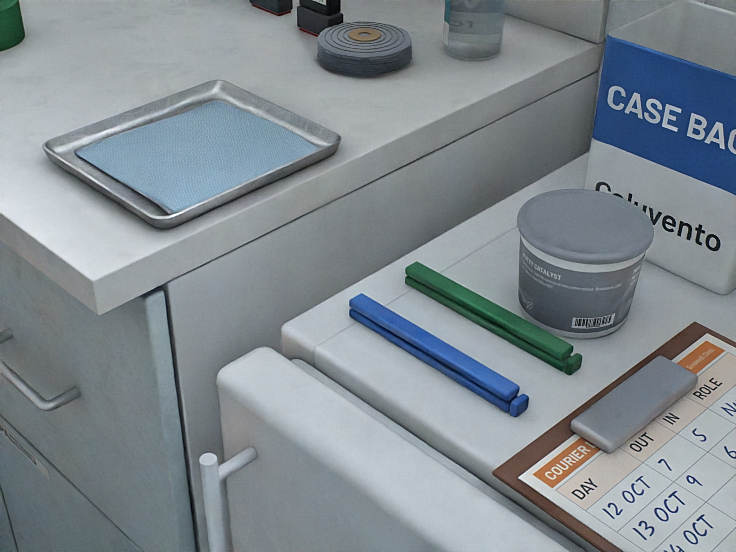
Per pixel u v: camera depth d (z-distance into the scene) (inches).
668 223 31.48
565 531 24.29
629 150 31.43
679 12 33.12
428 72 39.69
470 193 39.85
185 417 33.28
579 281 28.06
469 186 39.60
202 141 34.45
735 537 23.26
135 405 33.70
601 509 23.92
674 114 29.80
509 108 39.36
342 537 26.88
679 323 30.02
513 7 44.33
